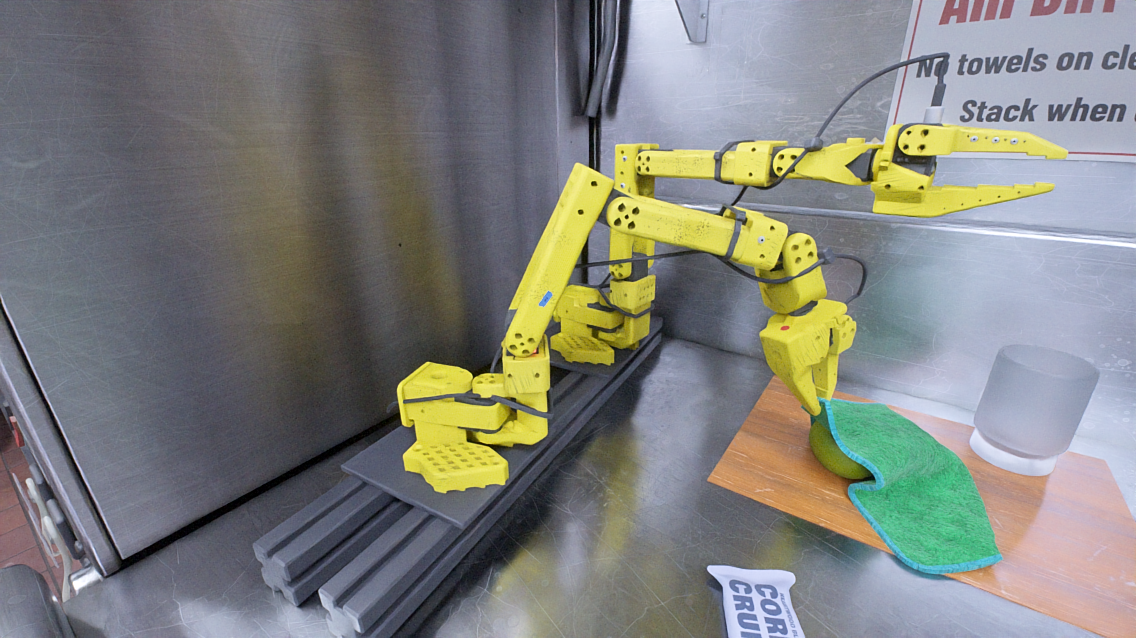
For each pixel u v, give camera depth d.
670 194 0.727
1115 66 0.432
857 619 0.320
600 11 0.702
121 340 0.339
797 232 0.354
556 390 0.533
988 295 0.516
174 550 0.381
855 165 0.373
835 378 0.418
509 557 0.373
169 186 0.343
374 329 0.510
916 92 0.522
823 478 0.450
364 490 0.386
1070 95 0.455
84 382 0.327
